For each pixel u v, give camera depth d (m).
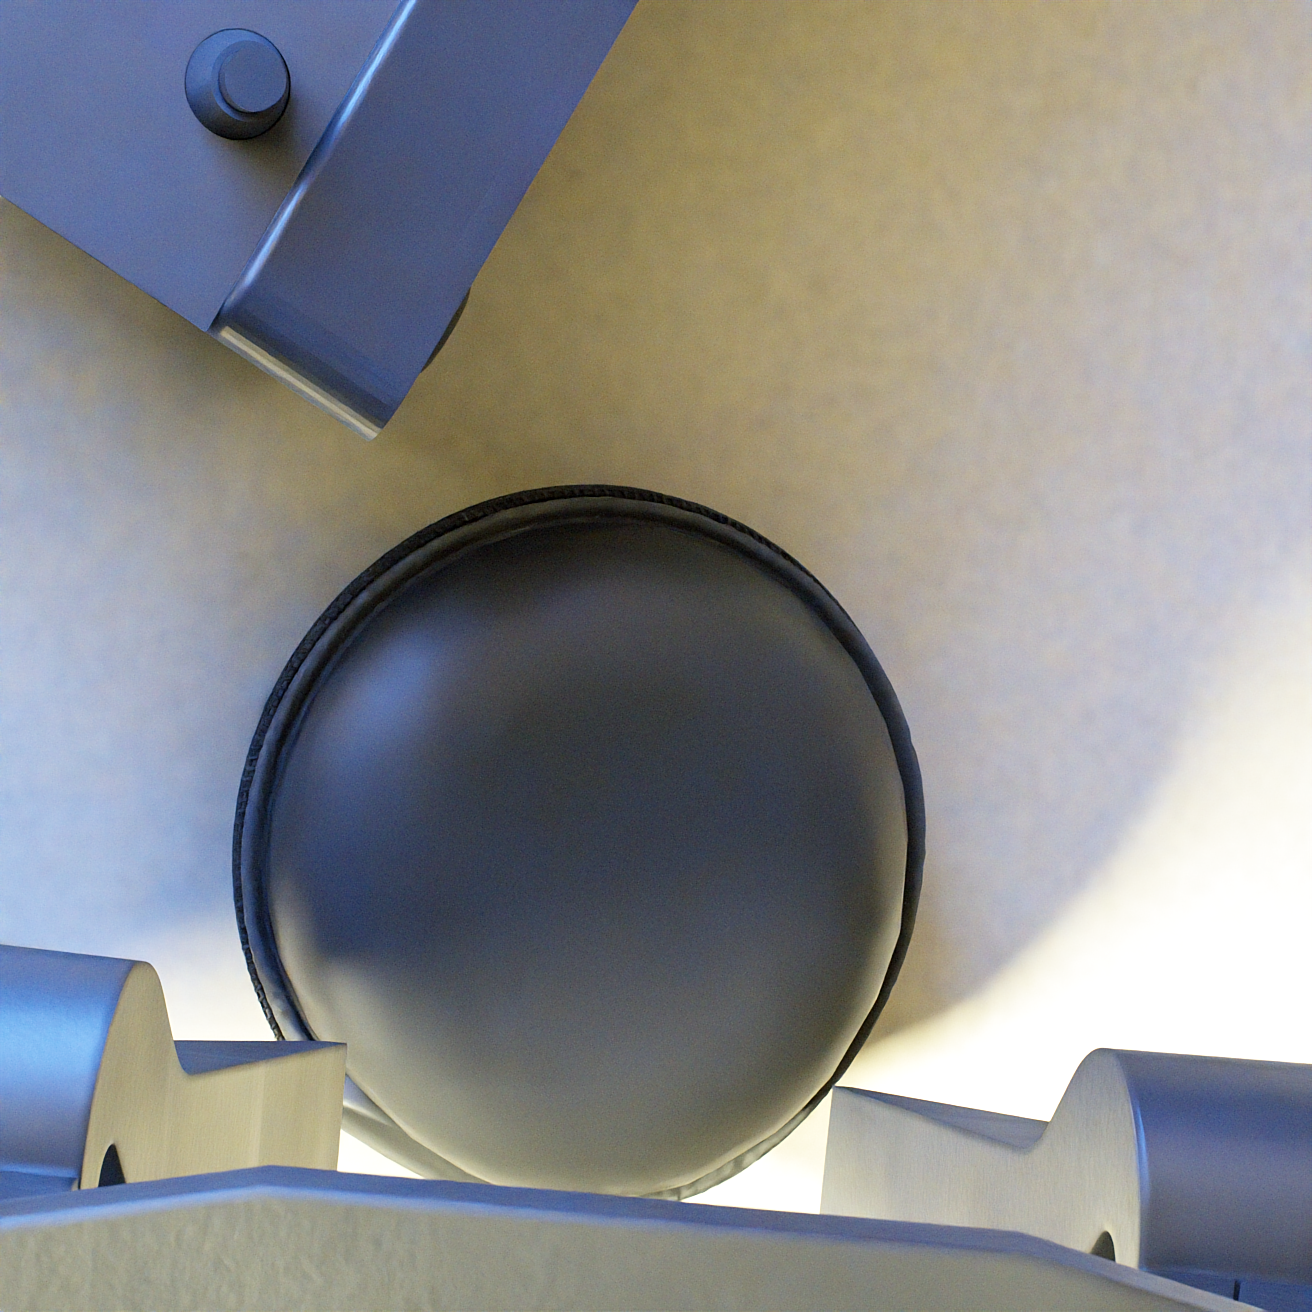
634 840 0.317
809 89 0.347
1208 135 0.358
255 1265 0.104
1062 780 0.365
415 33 0.257
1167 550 0.364
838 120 0.348
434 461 0.343
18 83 0.256
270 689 0.342
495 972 0.316
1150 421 0.362
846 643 0.333
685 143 0.344
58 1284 0.104
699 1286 0.105
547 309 0.343
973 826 0.364
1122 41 0.354
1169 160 0.358
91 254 0.258
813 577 0.334
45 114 0.257
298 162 0.259
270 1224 0.104
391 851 0.312
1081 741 0.365
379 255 0.259
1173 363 0.361
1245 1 0.357
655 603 0.316
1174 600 0.366
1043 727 0.364
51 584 0.335
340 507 0.341
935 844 0.363
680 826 0.318
